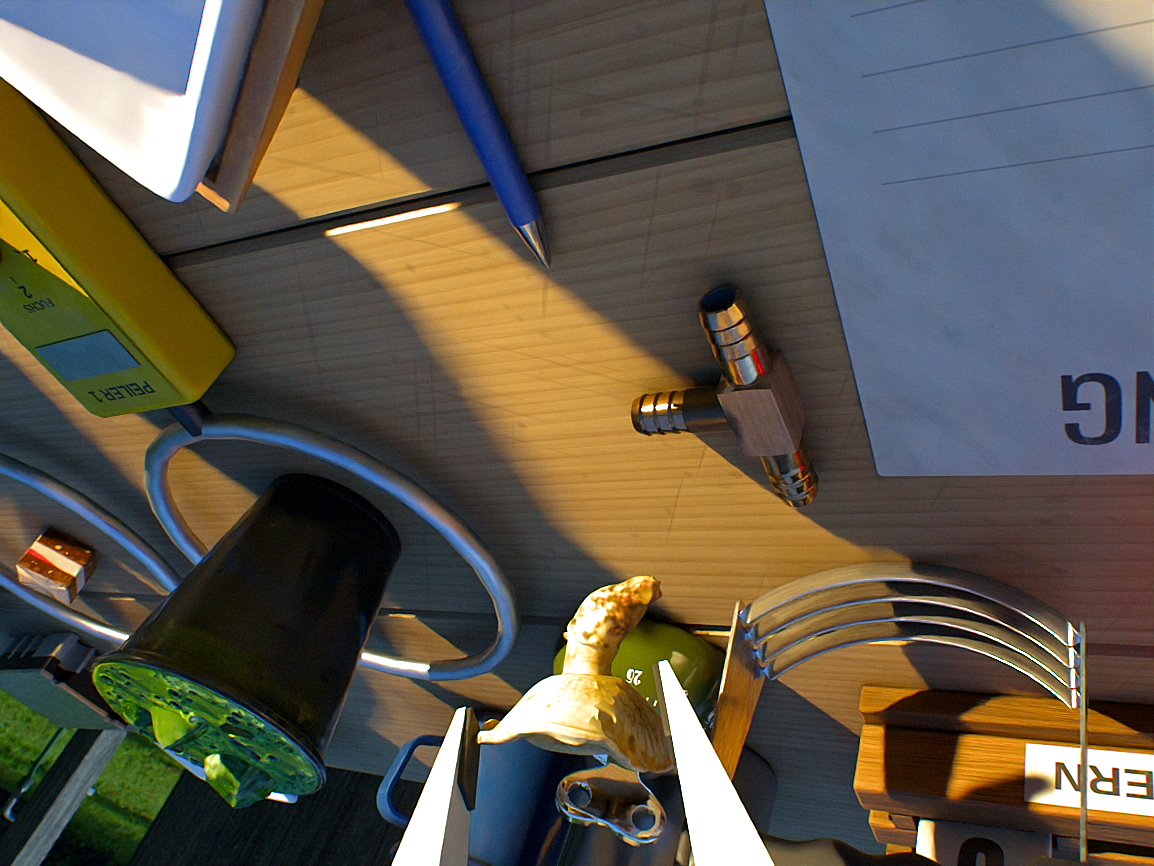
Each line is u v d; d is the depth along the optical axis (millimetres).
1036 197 211
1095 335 231
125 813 5045
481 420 336
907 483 290
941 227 224
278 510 385
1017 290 230
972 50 193
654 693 376
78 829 5862
